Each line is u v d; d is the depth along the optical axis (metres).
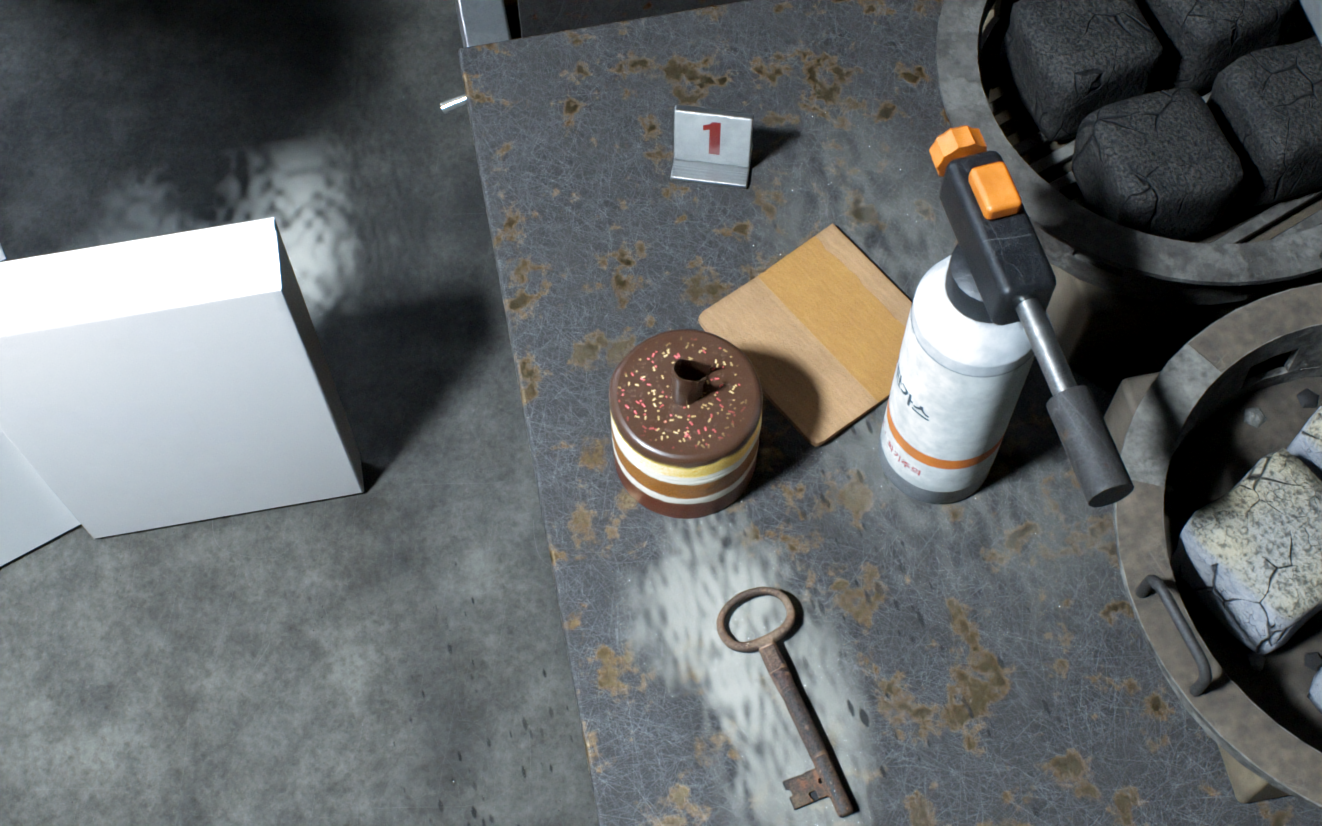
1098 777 0.903
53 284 1.492
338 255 2.080
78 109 2.193
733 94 1.121
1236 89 0.948
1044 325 0.769
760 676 0.933
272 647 1.843
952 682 0.929
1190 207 0.933
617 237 1.070
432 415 1.973
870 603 0.950
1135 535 0.827
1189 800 0.896
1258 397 0.920
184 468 1.773
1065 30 0.969
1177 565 0.867
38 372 1.537
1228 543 0.822
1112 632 0.941
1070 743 0.912
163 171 2.144
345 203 2.116
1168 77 1.013
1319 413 0.852
